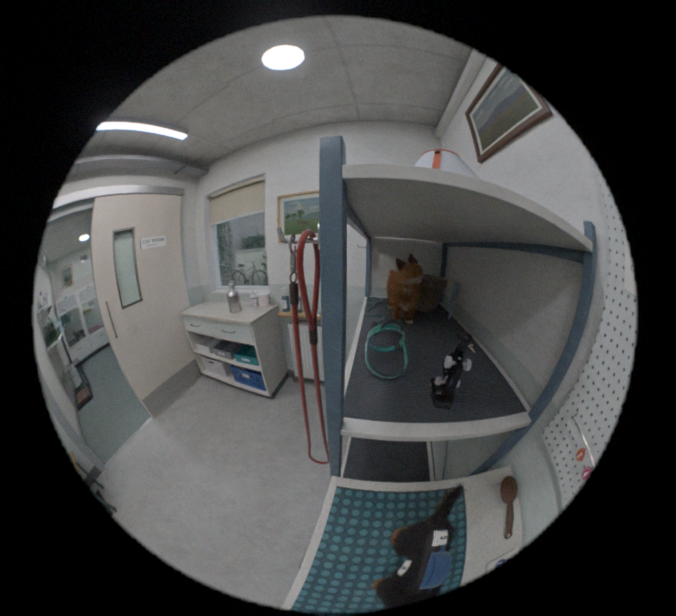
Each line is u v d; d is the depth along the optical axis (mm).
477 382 438
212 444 1008
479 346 633
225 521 447
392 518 229
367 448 1014
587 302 113
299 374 323
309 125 958
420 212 337
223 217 1496
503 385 396
